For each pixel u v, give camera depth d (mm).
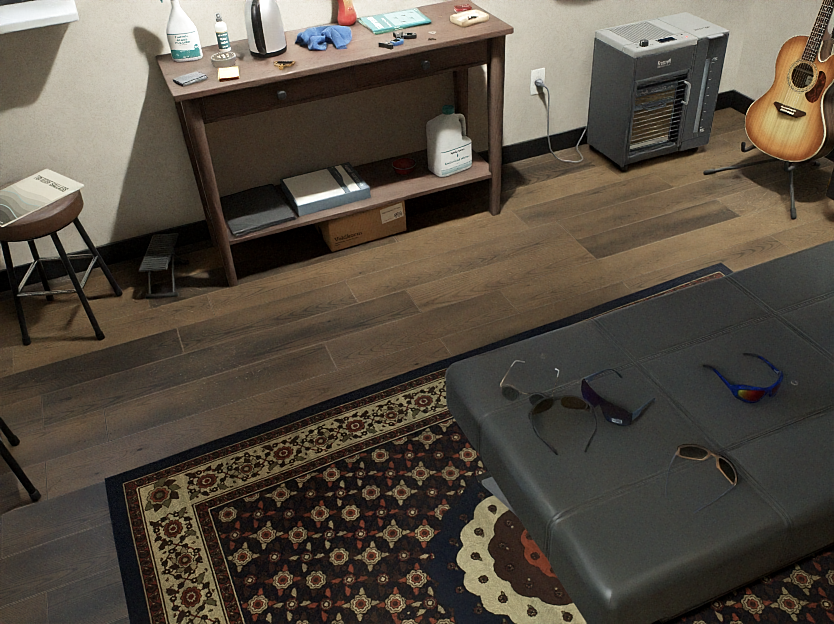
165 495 2279
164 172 3146
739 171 3585
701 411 1824
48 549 2160
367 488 2259
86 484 2336
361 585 2014
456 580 2011
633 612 1505
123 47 2832
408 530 2139
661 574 1501
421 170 3335
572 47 3560
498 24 2936
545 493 1662
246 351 2776
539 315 2846
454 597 1974
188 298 3044
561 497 1651
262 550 2114
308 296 3012
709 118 3622
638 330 2058
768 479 1660
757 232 3189
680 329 2054
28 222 2546
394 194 3188
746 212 3311
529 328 2791
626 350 2003
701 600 1746
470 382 1938
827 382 1874
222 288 3084
